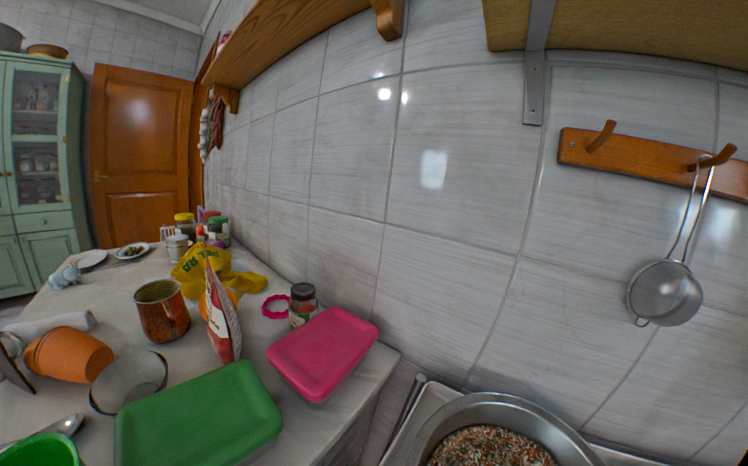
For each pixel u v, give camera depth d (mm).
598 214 146
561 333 173
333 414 197
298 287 349
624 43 87
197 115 1614
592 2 72
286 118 450
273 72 480
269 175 524
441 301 270
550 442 120
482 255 230
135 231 1351
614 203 134
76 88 651
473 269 239
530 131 179
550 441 121
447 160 244
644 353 108
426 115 251
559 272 176
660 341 98
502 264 216
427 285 281
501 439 147
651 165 98
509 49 167
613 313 136
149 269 409
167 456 75
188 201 1741
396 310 319
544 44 137
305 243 449
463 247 244
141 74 1059
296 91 418
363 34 289
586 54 122
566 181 164
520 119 183
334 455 242
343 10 278
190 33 1318
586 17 87
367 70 296
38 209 554
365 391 237
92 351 122
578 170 154
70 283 238
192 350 236
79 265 302
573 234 164
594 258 151
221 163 833
